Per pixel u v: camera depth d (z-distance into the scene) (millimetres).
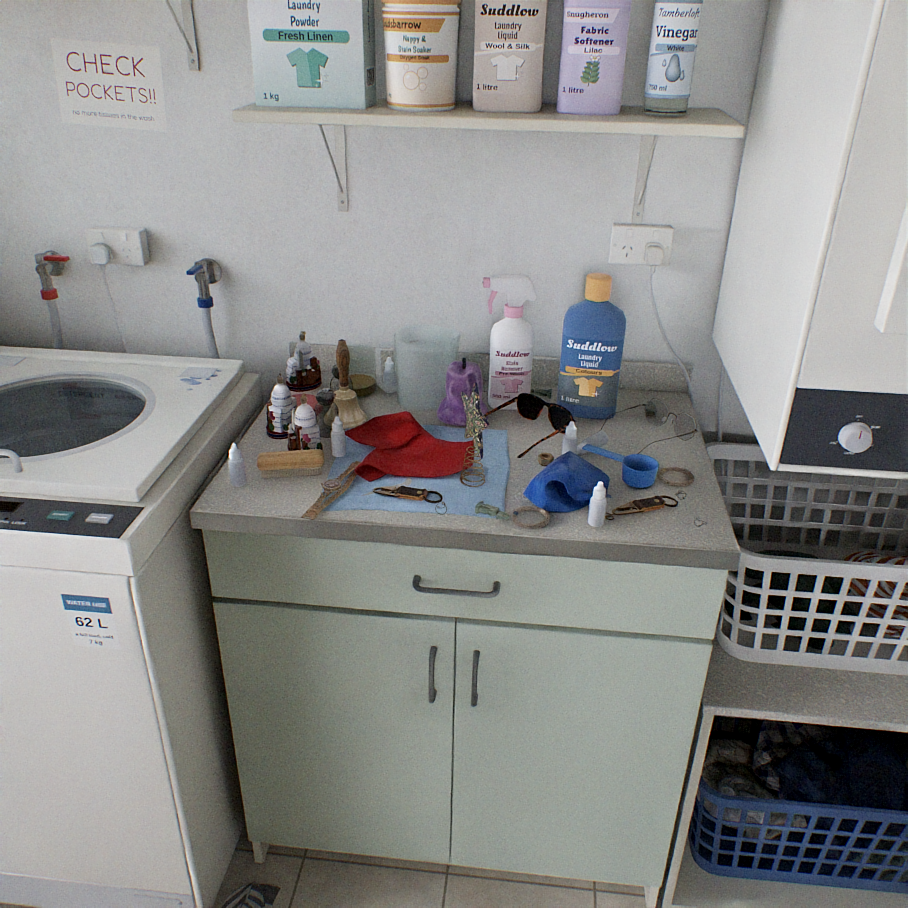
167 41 1546
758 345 1313
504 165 1583
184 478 1372
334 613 1399
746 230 1441
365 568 1349
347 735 1532
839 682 1479
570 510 1321
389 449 1477
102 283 1789
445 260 1682
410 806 1604
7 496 1290
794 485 1746
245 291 1761
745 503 1864
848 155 997
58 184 1697
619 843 1587
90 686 1338
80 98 1611
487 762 1524
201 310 1792
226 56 1547
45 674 1337
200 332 1817
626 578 1301
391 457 1454
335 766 1575
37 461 1335
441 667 1429
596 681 1405
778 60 1308
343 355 1524
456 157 1586
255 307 1775
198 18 1522
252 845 1807
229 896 1684
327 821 1652
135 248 1706
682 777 1487
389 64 1364
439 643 1404
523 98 1367
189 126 1614
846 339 1101
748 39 1440
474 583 1338
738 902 1691
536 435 1553
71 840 1535
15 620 1288
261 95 1410
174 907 1592
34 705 1374
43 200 1717
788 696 1447
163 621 1328
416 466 1435
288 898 1702
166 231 1718
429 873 1756
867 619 1433
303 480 1396
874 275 1058
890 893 1713
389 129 1576
